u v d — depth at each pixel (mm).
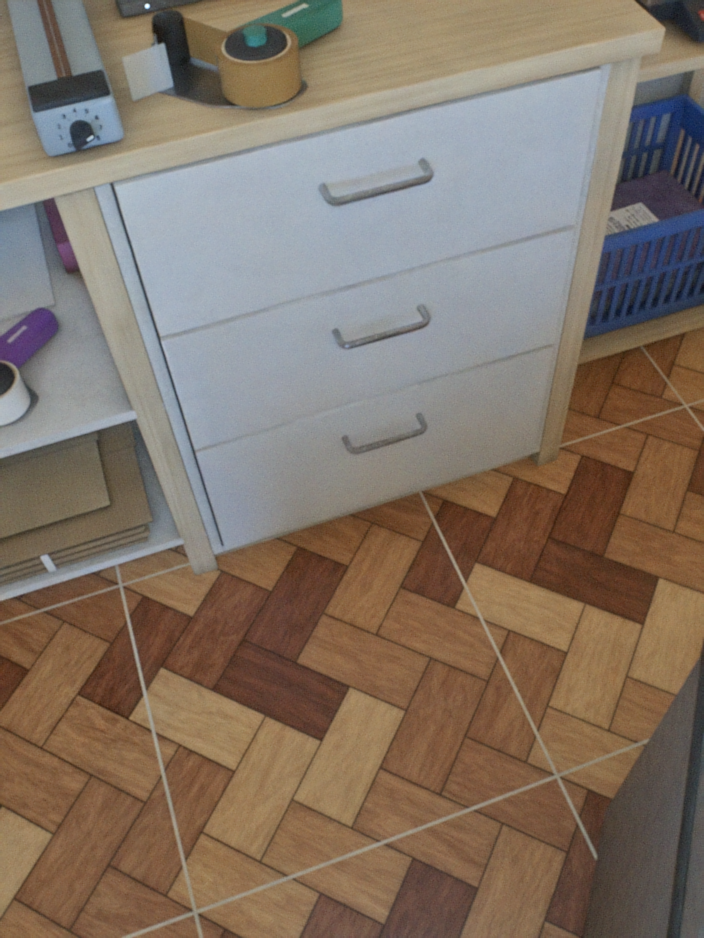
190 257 1098
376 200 1127
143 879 1353
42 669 1565
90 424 1278
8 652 1587
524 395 1551
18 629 1613
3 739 1493
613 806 1287
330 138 1037
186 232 1069
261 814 1404
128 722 1502
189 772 1448
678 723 952
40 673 1561
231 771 1446
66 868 1366
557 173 1193
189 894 1338
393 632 1579
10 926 1320
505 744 1453
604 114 1164
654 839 926
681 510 1701
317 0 1060
